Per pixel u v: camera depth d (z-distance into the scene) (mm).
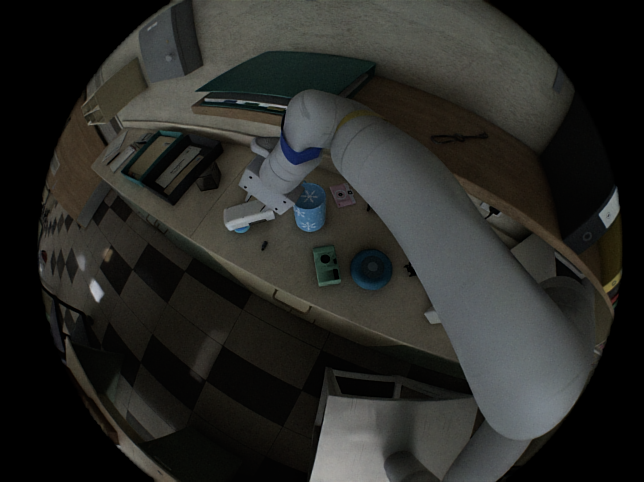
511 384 69
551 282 100
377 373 1284
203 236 674
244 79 339
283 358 1313
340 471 385
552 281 101
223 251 654
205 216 709
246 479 810
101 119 590
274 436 1063
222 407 1123
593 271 221
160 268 1533
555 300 78
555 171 286
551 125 274
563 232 246
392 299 606
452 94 387
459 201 109
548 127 285
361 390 1233
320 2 284
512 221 592
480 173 293
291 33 387
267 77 338
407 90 405
